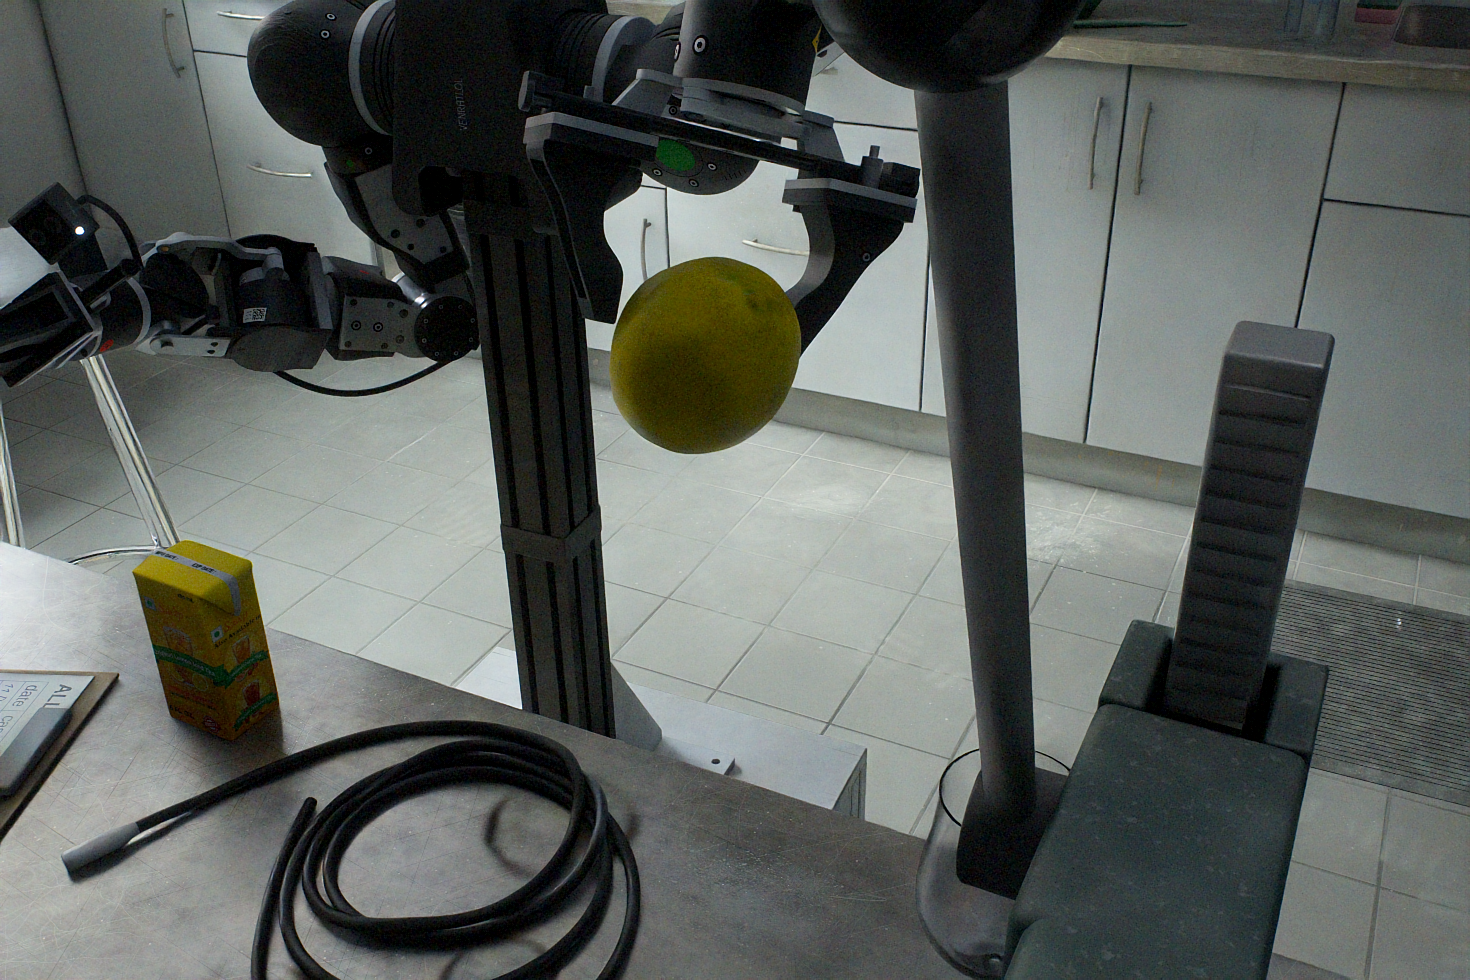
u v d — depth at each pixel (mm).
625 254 3012
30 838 743
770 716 2203
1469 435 2387
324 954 670
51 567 979
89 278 978
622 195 1025
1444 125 2193
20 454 3029
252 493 2860
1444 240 2267
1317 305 2404
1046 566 2568
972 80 173
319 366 3407
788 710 2215
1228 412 313
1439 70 2140
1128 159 2438
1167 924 289
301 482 2897
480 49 925
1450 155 2208
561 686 1232
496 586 2542
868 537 2668
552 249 1037
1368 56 2184
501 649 1573
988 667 292
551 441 1097
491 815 751
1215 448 316
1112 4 2586
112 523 2764
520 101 541
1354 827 1965
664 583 2541
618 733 1315
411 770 782
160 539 2120
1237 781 327
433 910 694
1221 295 2471
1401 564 2553
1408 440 2438
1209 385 2555
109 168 3628
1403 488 2480
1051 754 2112
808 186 586
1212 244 2438
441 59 942
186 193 3540
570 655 1199
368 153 1060
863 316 2816
